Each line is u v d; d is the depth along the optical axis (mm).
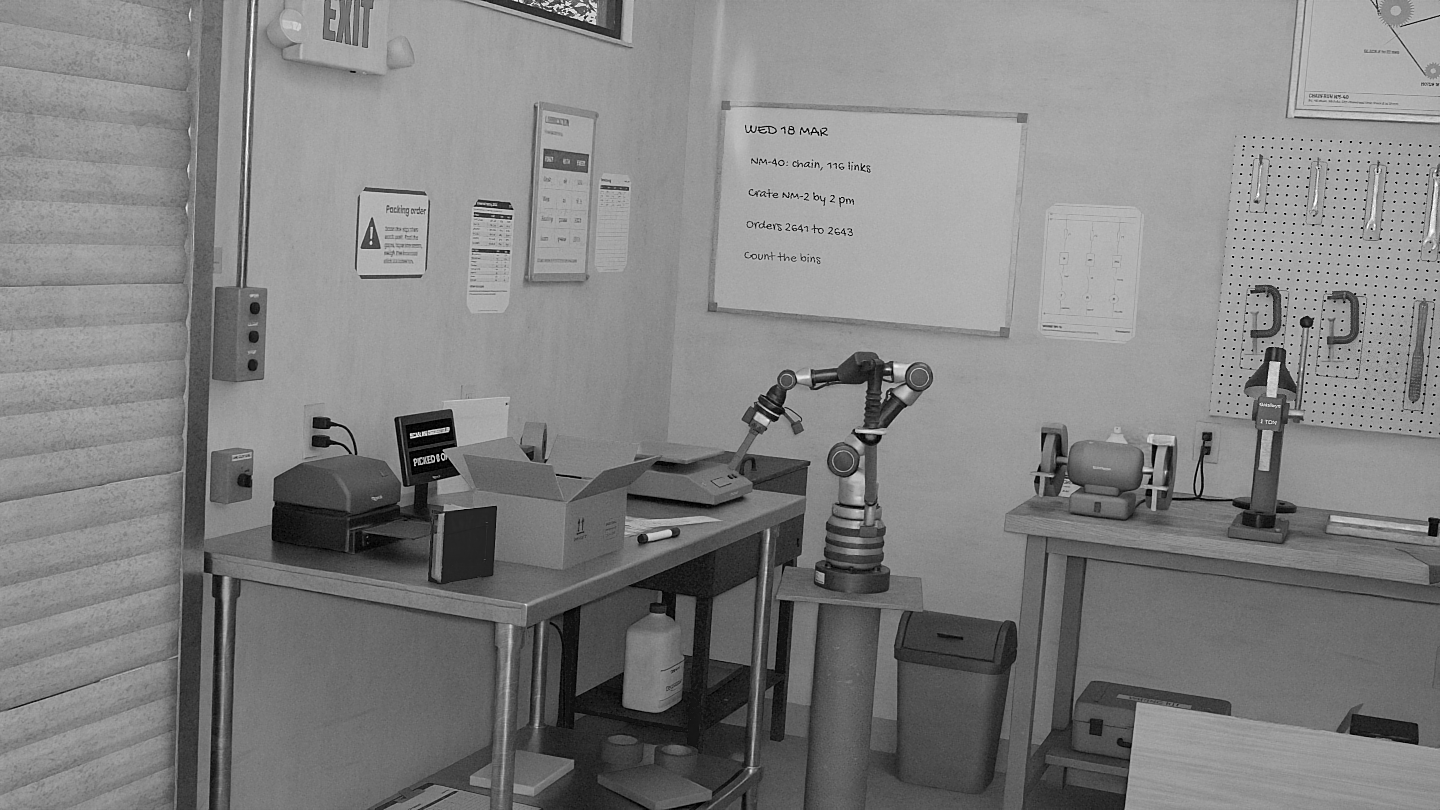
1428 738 4679
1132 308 4884
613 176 4882
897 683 4958
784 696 5269
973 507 5102
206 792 3421
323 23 3440
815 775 4013
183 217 3124
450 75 4008
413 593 3052
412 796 3972
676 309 5404
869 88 5118
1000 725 5000
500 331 4361
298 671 3680
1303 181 4664
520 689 4670
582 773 4244
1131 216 4865
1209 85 4759
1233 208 4737
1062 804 4862
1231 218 4741
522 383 4501
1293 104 4669
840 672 3963
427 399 4063
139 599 3095
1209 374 4820
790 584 3980
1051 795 4935
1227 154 4756
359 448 3814
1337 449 4709
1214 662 4877
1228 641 4858
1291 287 4697
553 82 4488
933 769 4926
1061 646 4951
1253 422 4786
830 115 5157
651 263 5193
